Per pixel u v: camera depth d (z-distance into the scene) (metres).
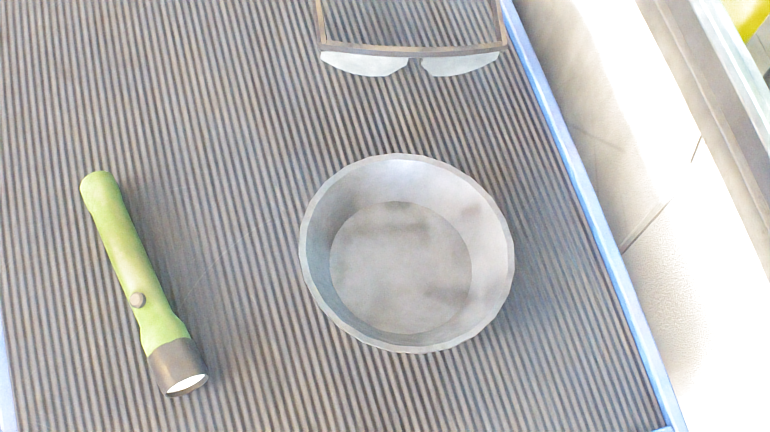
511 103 0.736
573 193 0.707
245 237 0.648
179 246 0.637
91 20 0.710
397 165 0.648
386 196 0.659
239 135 0.684
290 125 0.695
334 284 0.627
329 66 0.725
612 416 0.630
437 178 0.653
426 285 0.637
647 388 0.644
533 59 0.750
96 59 0.695
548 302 0.662
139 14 0.720
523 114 0.733
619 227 0.857
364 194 0.651
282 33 0.732
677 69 0.755
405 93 0.724
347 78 0.722
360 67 0.715
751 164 0.693
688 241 0.746
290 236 0.654
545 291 0.666
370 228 0.650
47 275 0.611
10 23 0.698
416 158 0.648
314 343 0.621
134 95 0.685
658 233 0.791
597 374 0.643
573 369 0.642
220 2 0.737
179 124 0.680
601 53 0.825
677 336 0.789
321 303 0.588
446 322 0.626
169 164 0.664
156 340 0.574
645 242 0.815
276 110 0.699
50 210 0.633
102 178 0.623
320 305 0.587
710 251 0.717
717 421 0.747
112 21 0.713
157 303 0.588
